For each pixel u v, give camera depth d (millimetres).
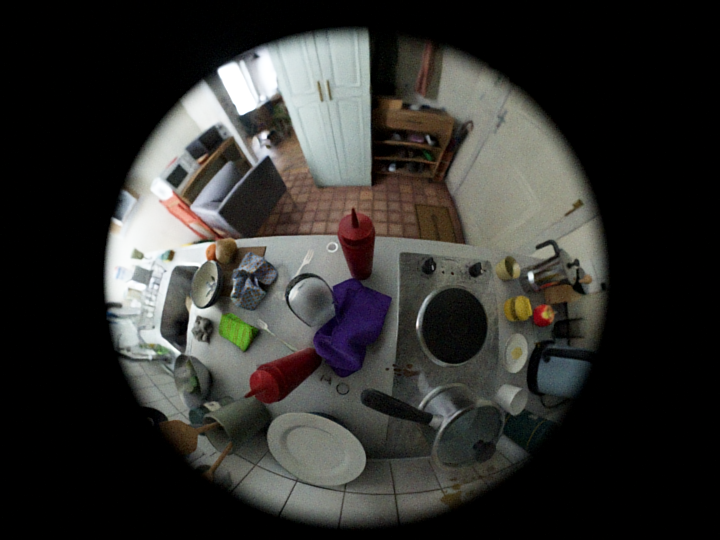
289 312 339
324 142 1058
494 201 834
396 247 369
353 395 276
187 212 910
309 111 759
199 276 351
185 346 384
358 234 184
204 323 312
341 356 283
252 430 191
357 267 264
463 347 272
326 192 1631
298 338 320
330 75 494
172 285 441
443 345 279
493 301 305
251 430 189
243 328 323
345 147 1113
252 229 1114
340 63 414
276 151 2172
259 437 227
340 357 282
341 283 349
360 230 185
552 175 317
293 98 632
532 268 273
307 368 220
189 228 1142
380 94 803
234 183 1123
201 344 323
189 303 449
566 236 320
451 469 119
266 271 365
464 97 661
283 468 157
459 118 889
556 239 377
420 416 173
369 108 742
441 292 312
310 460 163
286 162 1967
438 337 285
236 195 834
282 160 2008
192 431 85
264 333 327
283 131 2555
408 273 343
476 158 927
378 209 1498
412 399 260
